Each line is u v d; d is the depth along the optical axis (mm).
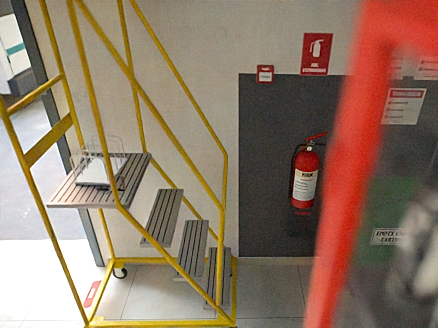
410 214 395
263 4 1674
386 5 289
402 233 417
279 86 1898
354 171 387
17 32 4550
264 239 2519
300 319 2273
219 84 1882
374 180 2195
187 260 1964
